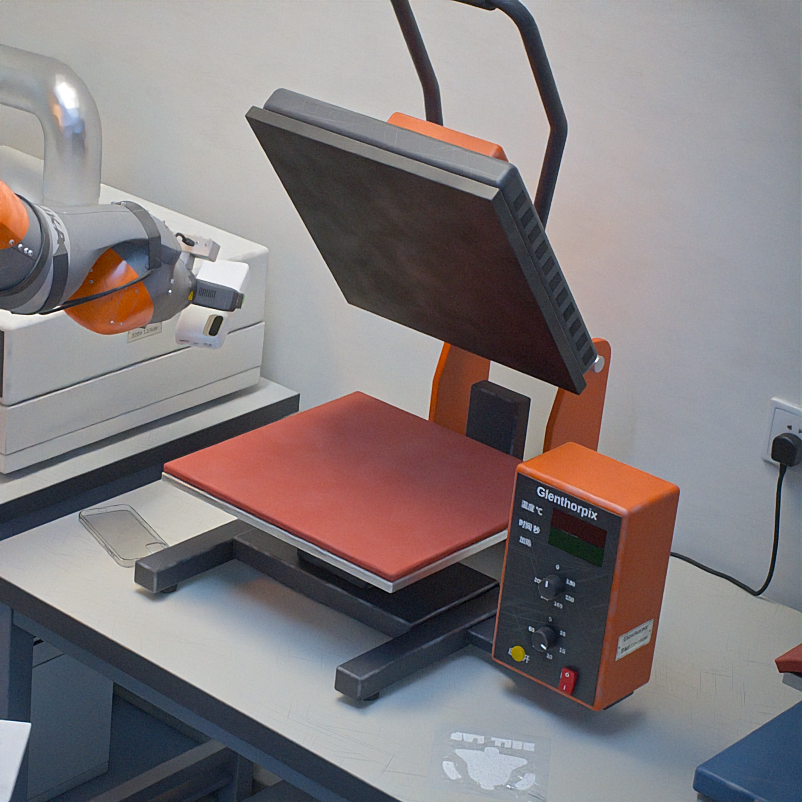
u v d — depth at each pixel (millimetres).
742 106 2977
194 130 3676
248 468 2975
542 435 3338
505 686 2856
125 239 2970
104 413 3373
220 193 3670
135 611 2967
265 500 2895
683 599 3090
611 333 3209
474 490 2959
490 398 3130
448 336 3019
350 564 2783
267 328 3672
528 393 3337
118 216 2982
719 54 2982
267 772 3932
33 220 2837
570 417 3087
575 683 2740
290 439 3063
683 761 2726
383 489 2944
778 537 3068
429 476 2988
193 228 3577
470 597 2958
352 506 2895
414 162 2712
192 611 2976
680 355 3138
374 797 2640
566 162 3191
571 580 2705
